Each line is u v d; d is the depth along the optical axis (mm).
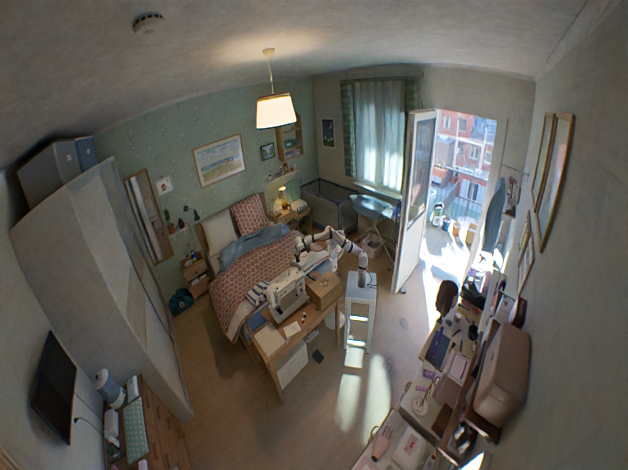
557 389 234
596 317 165
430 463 912
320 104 4119
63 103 561
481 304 1701
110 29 370
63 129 890
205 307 3257
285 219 4151
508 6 410
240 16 716
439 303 1580
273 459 1672
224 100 3040
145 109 2247
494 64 1434
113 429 961
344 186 4346
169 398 1692
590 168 259
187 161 2943
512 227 1824
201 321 3036
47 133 698
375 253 3665
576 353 206
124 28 416
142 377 1393
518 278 941
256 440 1808
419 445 991
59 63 301
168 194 2876
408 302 2910
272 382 2279
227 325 2254
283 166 4098
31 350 534
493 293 1270
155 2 388
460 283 2990
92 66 489
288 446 1759
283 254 3077
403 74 2605
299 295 2066
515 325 546
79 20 233
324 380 2246
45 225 717
